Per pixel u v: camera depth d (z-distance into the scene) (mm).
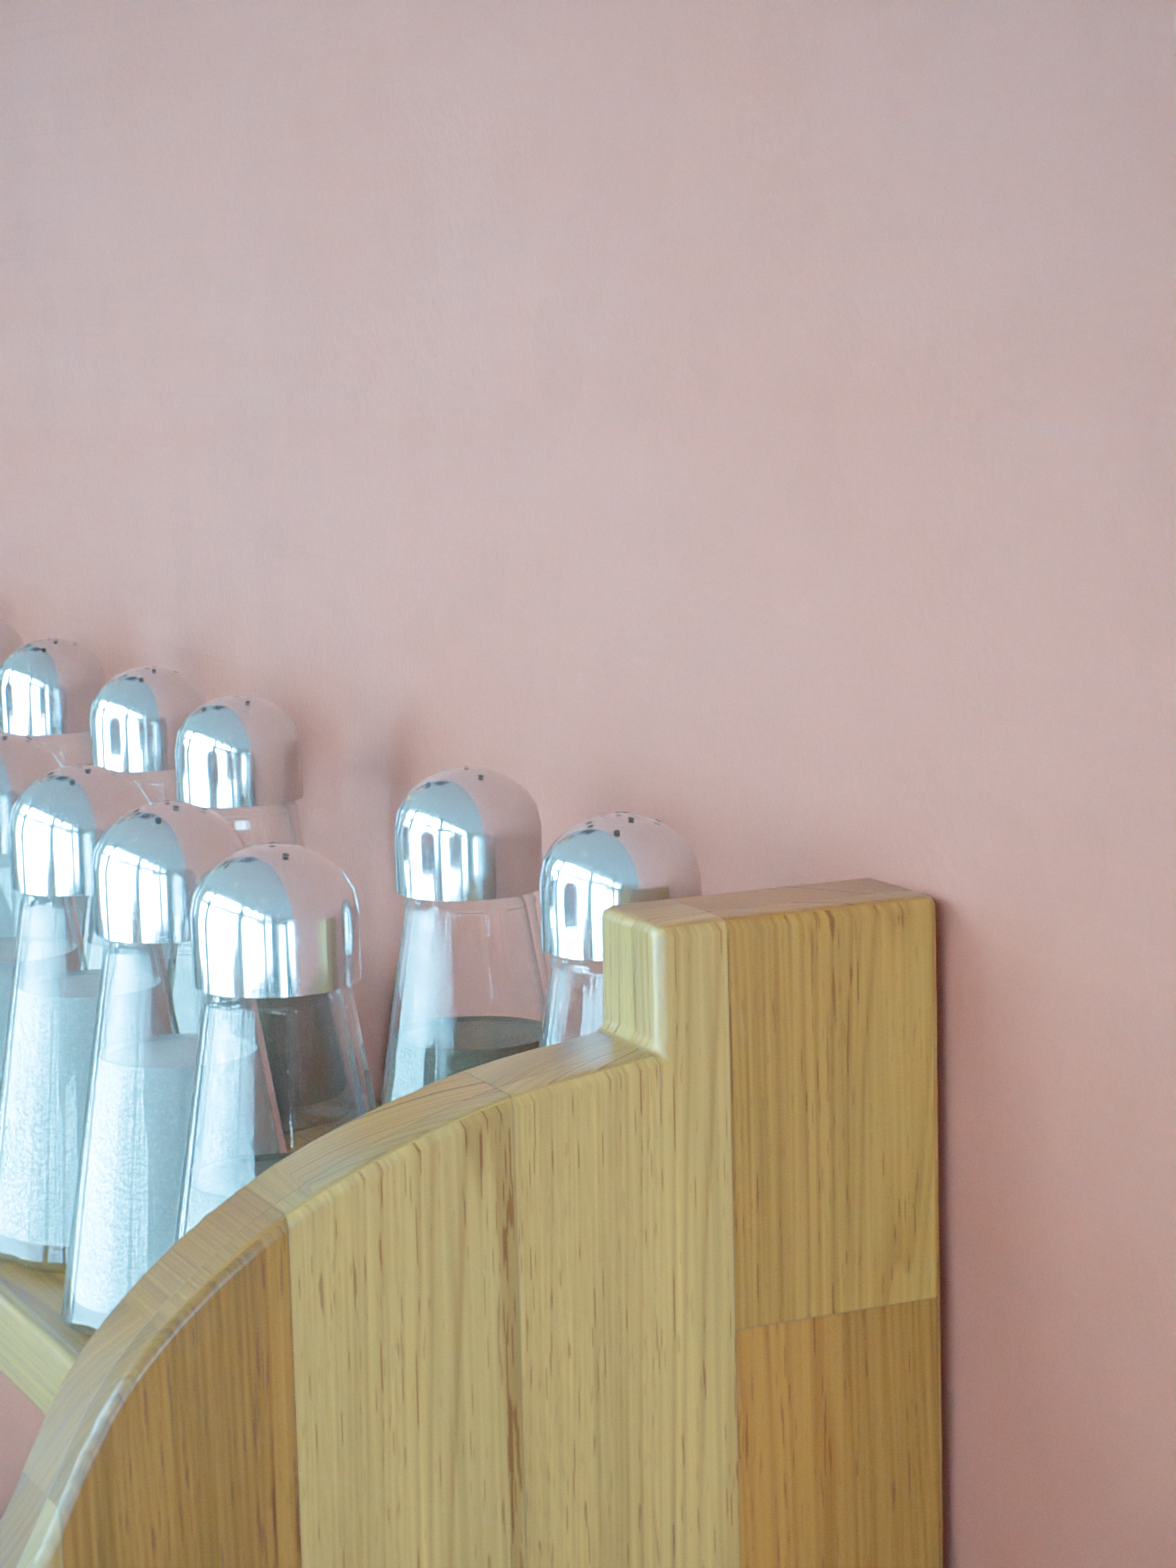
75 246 1128
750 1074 654
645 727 780
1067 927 630
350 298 917
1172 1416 613
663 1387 655
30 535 1201
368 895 942
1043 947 638
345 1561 633
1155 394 591
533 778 837
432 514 879
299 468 962
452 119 847
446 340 862
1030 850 639
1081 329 610
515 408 828
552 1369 645
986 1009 658
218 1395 619
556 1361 645
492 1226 637
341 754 951
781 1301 663
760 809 733
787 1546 670
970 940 661
